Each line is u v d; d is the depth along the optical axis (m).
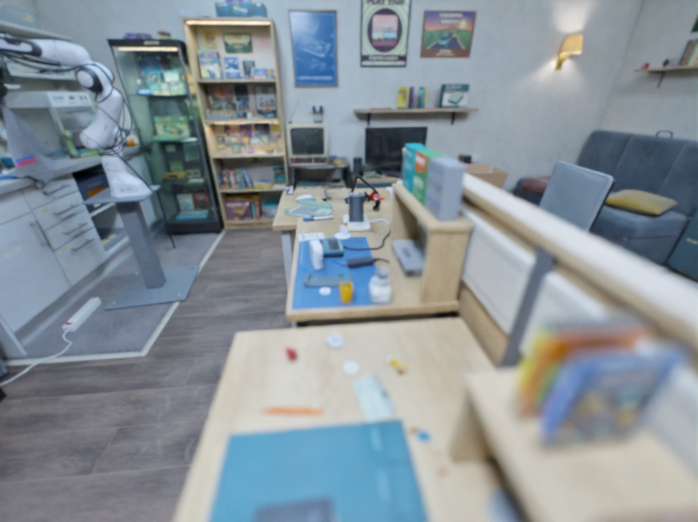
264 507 0.417
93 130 1.728
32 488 1.134
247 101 2.983
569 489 0.287
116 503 1.090
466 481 0.458
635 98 3.040
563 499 0.280
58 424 1.356
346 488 0.450
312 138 2.811
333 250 1.022
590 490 0.287
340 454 0.492
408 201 0.852
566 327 0.293
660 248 2.362
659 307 0.328
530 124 3.361
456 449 0.461
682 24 2.625
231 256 2.767
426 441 0.512
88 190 2.289
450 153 3.432
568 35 2.992
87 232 2.218
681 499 0.280
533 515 0.280
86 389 1.518
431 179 0.737
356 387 0.606
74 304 2.143
